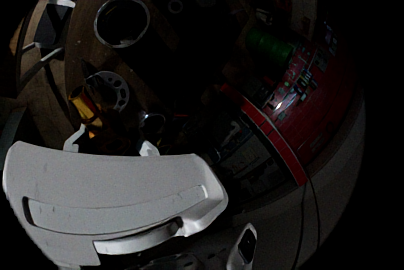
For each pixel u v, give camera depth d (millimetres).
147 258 1626
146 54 318
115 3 100
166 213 57
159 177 77
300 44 1163
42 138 717
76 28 122
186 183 85
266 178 2580
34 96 408
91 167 51
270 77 2384
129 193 54
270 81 2410
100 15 105
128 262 1228
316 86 1141
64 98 758
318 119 1249
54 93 625
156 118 451
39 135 655
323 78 886
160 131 626
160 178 77
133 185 60
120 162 68
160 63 373
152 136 720
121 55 274
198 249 52
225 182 3850
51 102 644
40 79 395
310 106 1459
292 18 489
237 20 316
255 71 2604
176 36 313
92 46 196
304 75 1342
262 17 923
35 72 149
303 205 660
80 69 218
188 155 120
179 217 55
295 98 1846
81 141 72
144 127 452
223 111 3172
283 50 946
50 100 621
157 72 398
